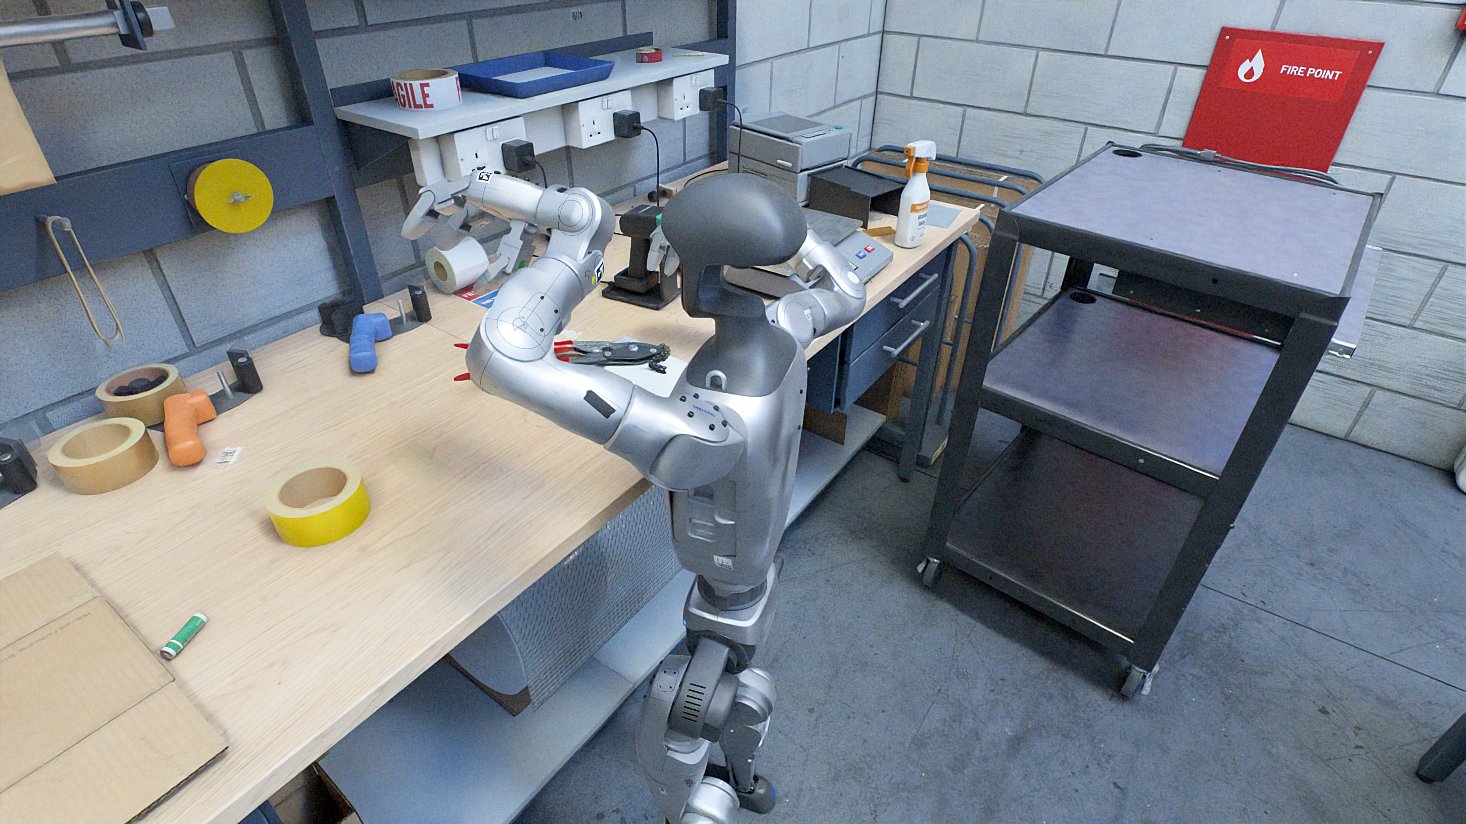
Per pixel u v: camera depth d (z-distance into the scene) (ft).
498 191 2.453
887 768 5.229
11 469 3.026
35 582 2.655
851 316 3.425
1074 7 8.135
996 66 8.869
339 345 4.186
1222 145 7.884
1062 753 5.329
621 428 2.192
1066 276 6.602
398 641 2.528
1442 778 5.048
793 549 6.993
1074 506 6.576
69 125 3.340
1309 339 3.823
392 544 2.907
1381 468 8.087
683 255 2.317
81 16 2.582
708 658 3.188
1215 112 7.788
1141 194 4.974
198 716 2.227
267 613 2.618
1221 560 6.922
